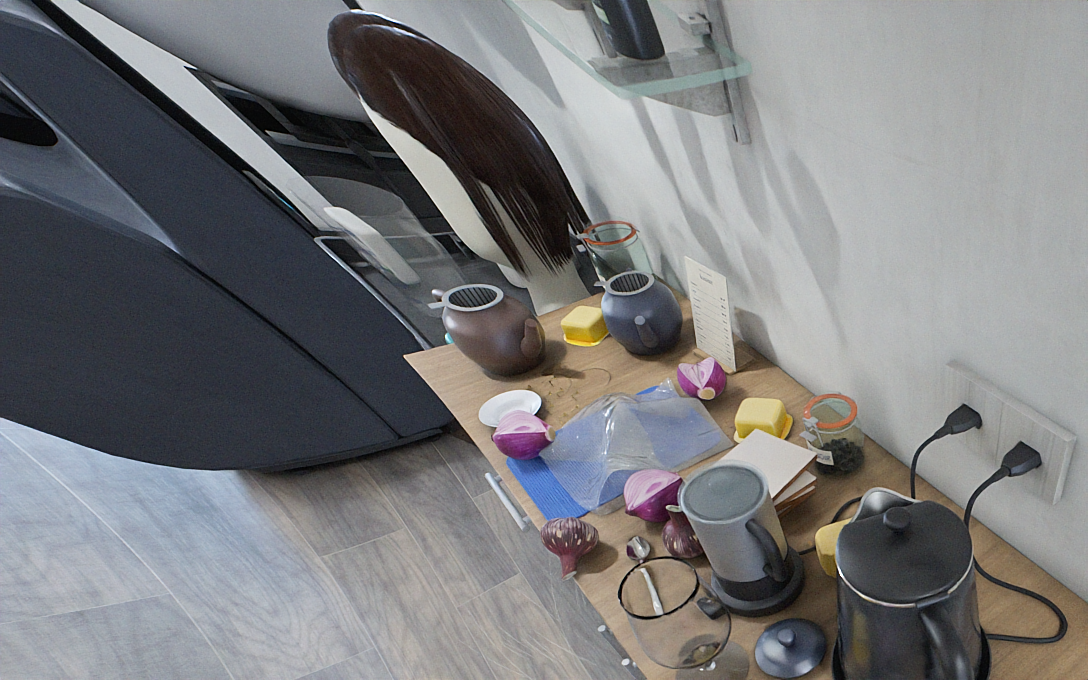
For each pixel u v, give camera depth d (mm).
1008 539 792
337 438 2114
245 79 1841
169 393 1947
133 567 1917
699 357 1039
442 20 1271
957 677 464
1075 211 461
